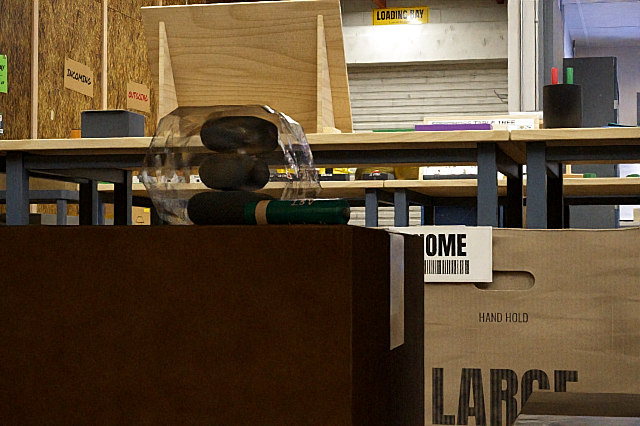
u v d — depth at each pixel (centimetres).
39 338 48.2
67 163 308.4
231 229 47.1
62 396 48.0
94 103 1015.2
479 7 1359.4
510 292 216.0
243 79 304.8
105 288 47.9
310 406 46.4
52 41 943.0
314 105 304.0
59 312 48.1
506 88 1343.9
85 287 48.0
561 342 213.8
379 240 52.9
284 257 46.7
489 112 1347.5
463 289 217.9
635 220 980.5
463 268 217.6
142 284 47.6
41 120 924.8
